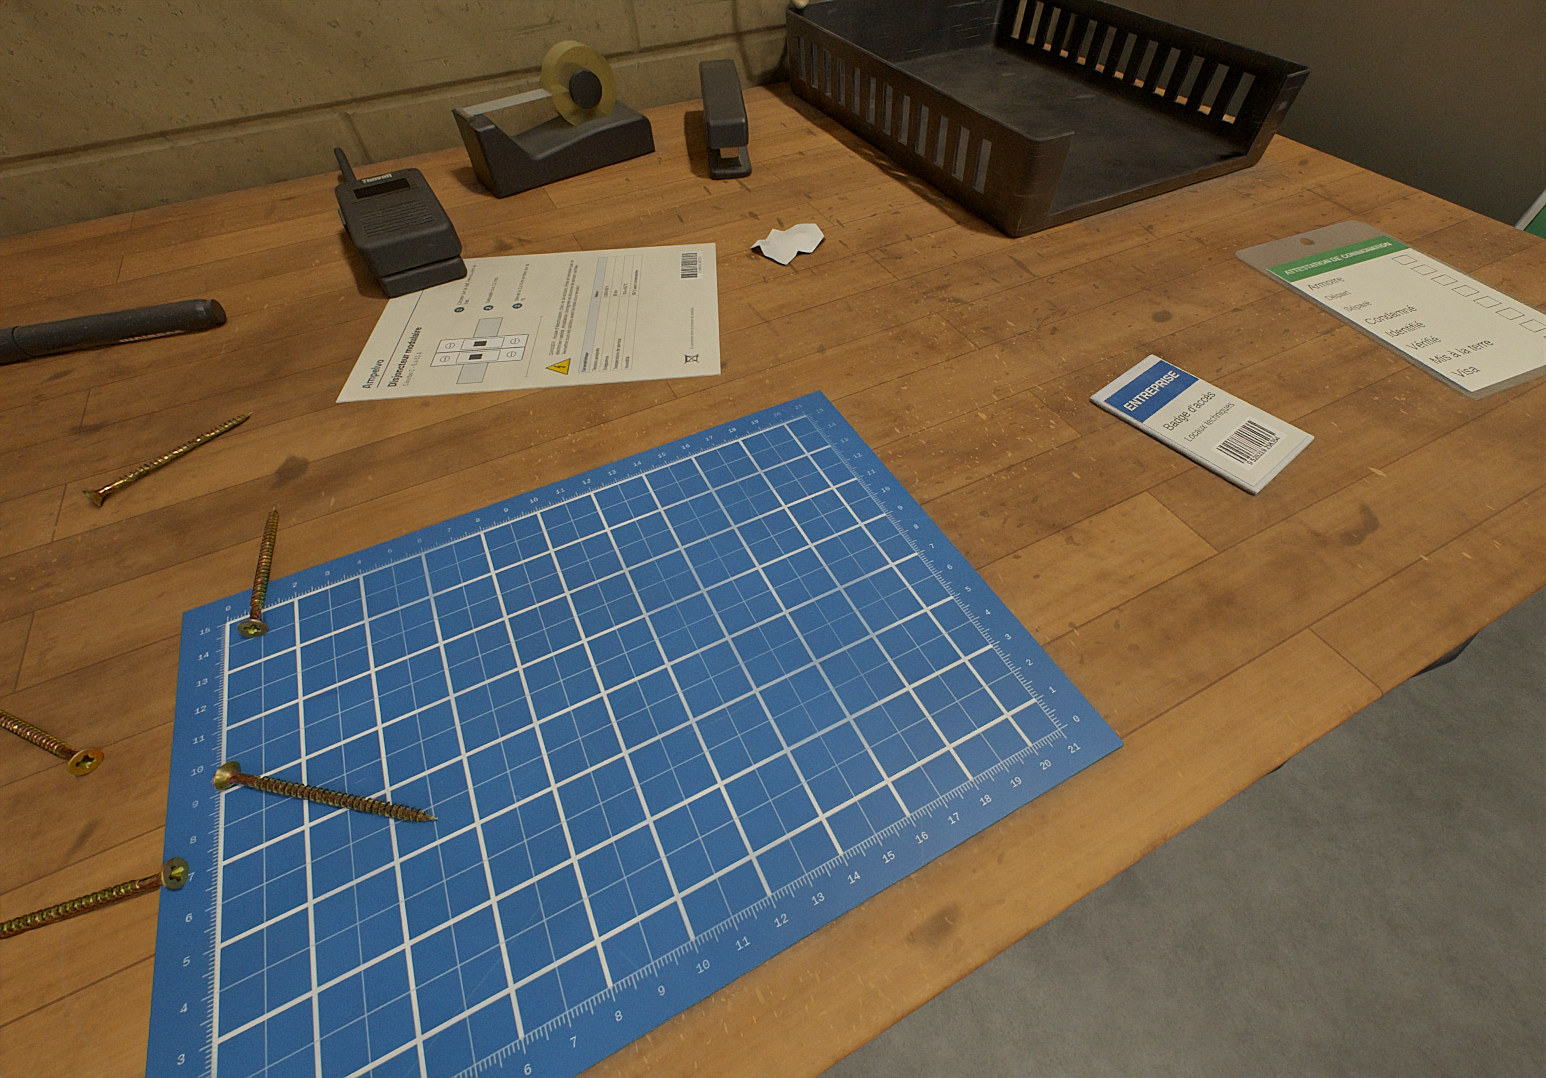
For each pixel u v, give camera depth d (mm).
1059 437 331
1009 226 450
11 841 219
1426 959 826
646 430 340
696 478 313
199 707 244
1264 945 839
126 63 458
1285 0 586
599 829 215
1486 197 518
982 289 417
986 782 222
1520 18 470
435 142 570
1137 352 373
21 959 198
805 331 392
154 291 434
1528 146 489
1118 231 460
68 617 275
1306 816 935
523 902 202
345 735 236
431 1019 184
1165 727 236
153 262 458
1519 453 318
